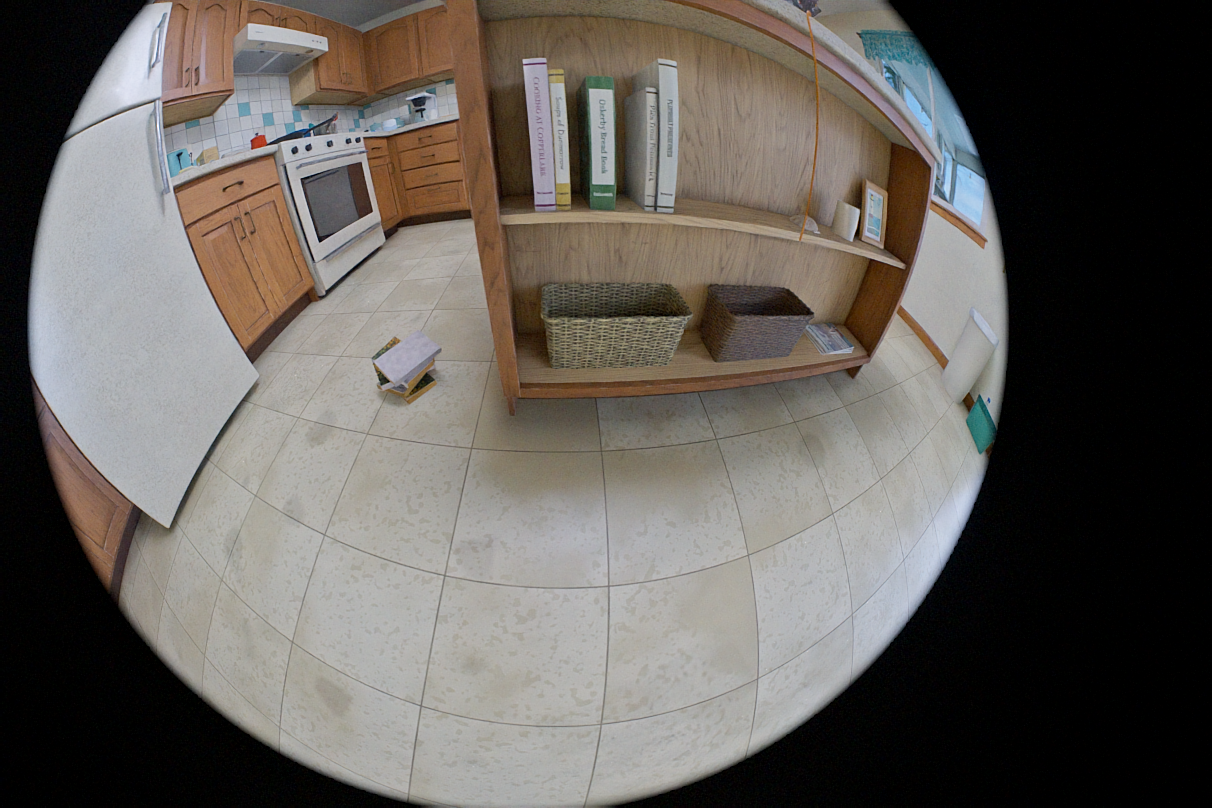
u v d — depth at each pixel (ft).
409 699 0.469
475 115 0.992
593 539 1.393
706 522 1.299
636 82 1.163
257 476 1.661
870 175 0.936
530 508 1.622
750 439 1.703
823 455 1.298
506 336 1.695
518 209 1.438
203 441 1.592
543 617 1.008
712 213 1.317
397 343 2.671
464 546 1.417
